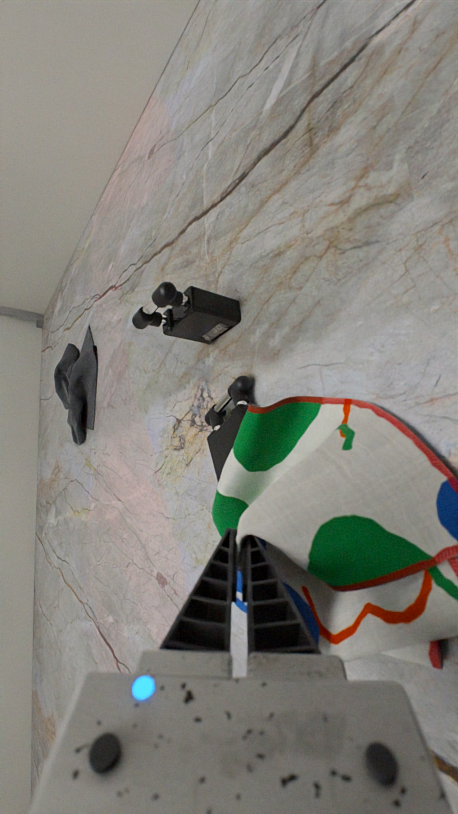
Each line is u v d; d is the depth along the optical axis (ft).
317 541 0.486
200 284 1.121
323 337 0.719
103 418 1.823
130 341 1.580
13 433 3.267
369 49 0.666
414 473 0.509
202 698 0.252
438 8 0.564
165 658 0.330
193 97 1.239
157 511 1.270
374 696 0.253
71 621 2.103
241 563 0.515
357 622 0.562
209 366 1.052
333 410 0.683
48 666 2.540
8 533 3.107
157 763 0.217
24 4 1.223
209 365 1.052
